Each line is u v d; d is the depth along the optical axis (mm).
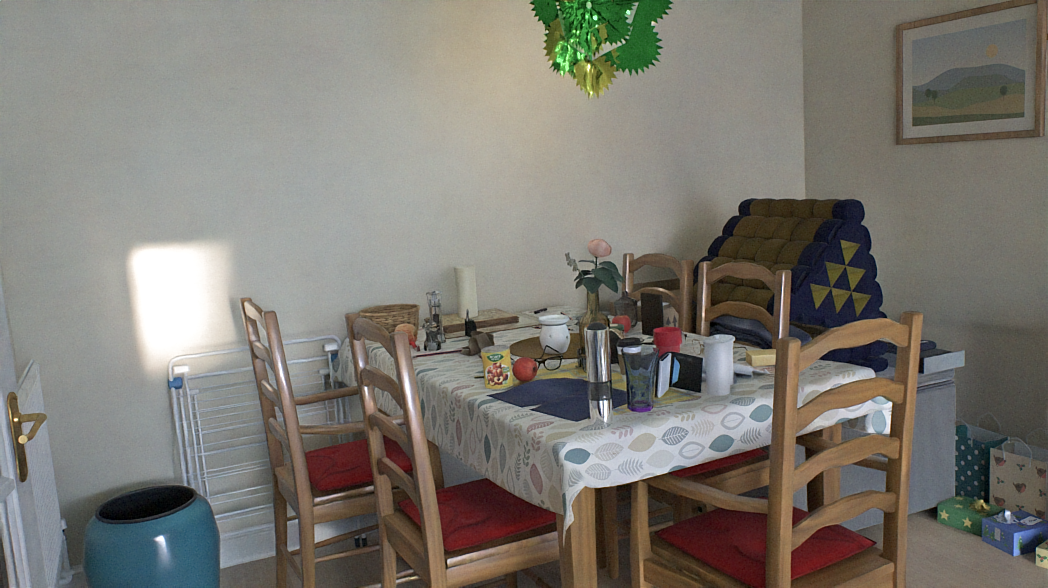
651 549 2051
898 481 1855
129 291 2876
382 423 2135
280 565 2820
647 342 2550
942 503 3057
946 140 3311
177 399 2975
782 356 1615
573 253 3572
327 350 3114
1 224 2701
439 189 3297
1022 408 3180
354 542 3216
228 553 3087
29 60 2688
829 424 2121
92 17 2748
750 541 1945
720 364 2054
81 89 2756
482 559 2084
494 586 2543
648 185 3692
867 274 2924
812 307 2834
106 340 2861
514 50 3369
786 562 1700
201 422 3016
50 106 2724
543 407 2054
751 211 3284
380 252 3225
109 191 2820
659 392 2071
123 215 2844
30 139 2710
